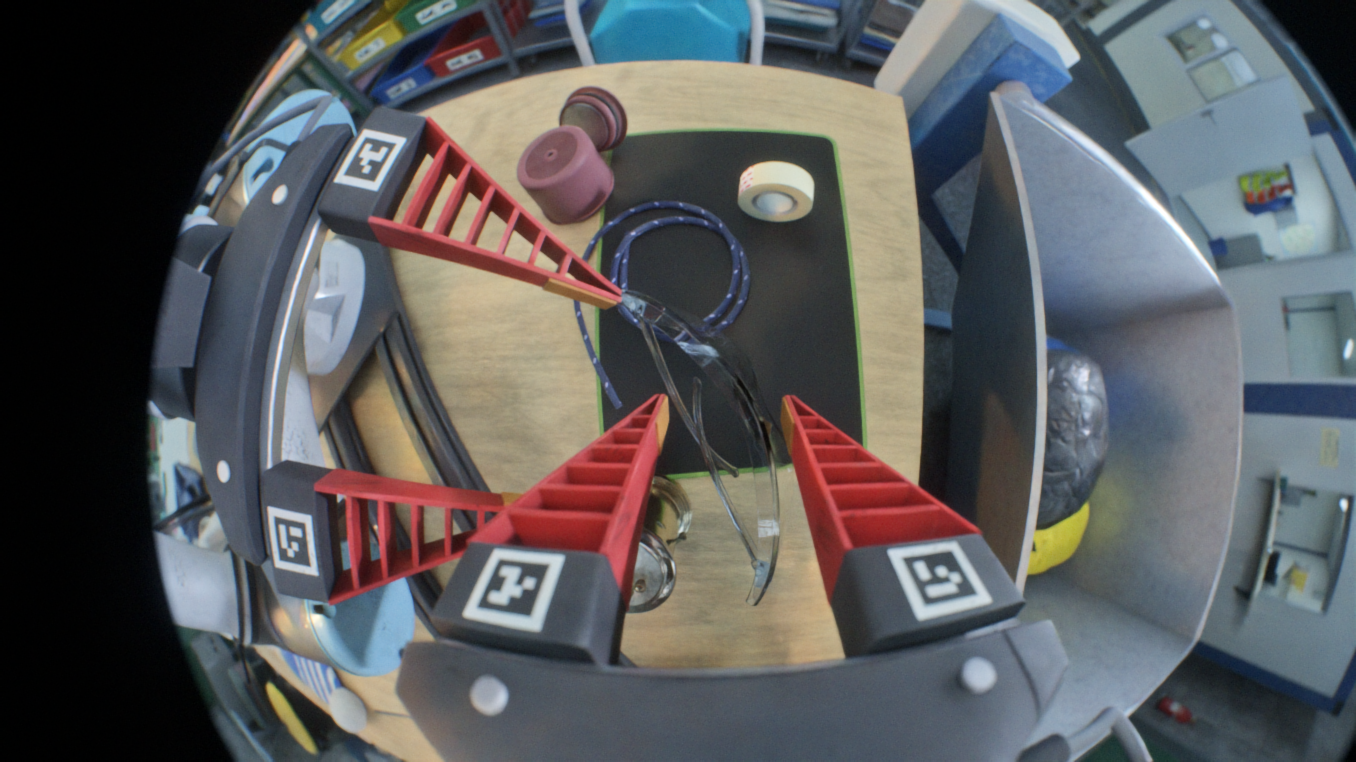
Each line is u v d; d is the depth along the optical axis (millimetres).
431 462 194
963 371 676
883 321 291
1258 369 1310
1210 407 475
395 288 187
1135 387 707
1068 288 624
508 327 229
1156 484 635
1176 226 279
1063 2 1626
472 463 224
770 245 265
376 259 156
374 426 198
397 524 202
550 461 244
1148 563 627
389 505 65
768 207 248
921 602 64
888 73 310
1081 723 359
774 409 275
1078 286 599
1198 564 472
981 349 463
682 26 462
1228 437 424
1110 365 789
